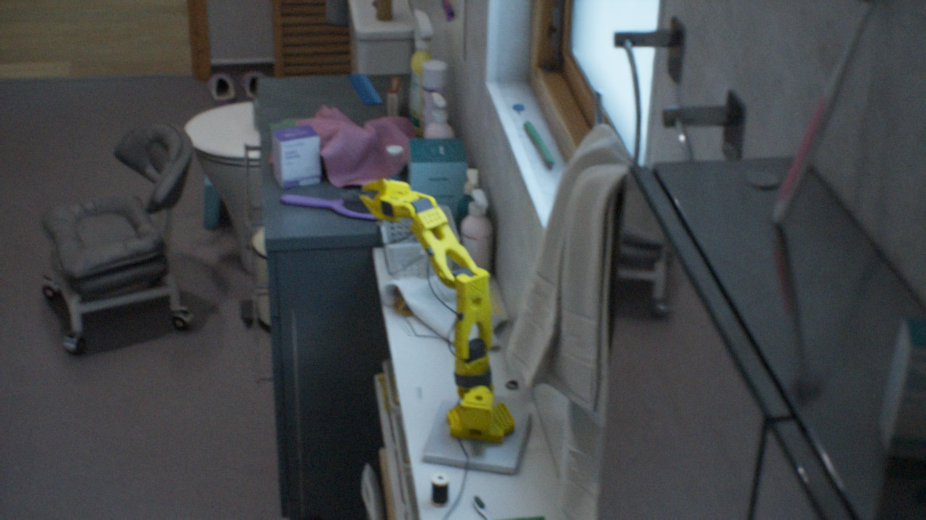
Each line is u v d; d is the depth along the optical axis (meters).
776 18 1.149
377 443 3.017
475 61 2.793
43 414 3.559
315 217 2.805
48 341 3.846
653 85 1.517
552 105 2.457
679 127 1.231
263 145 3.086
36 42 5.735
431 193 2.780
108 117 5.118
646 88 2.070
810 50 1.082
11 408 3.578
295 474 3.027
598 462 1.623
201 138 3.941
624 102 2.201
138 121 5.093
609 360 1.500
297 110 3.251
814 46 1.073
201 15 5.289
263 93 3.331
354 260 2.782
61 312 3.974
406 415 2.292
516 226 2.424
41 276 4.142
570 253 1.492
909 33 0.915
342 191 2.904
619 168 1.471
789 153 1.136
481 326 2.206
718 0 1.292
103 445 3.454
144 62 5.575
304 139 2.872
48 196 4.578
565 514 1.767
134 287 4.099
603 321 1.486
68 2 6.147
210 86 5.272
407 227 2.777
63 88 5.337
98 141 4.942
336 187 2.919
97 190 4.621
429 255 2.183
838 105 1.034
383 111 3.256
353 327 2.861
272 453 3.441
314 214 2.815
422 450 2.213
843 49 1.020
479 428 2.186
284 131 2.896
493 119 2.609
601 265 1.460
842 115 1.028
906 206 0.932
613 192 1.434
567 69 2.537
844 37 1.017
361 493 3.079
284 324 2.833
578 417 1.679
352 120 3.209
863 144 0.994
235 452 3.441
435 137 2.878
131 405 3.599
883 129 0.961
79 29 5.871
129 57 5.618
